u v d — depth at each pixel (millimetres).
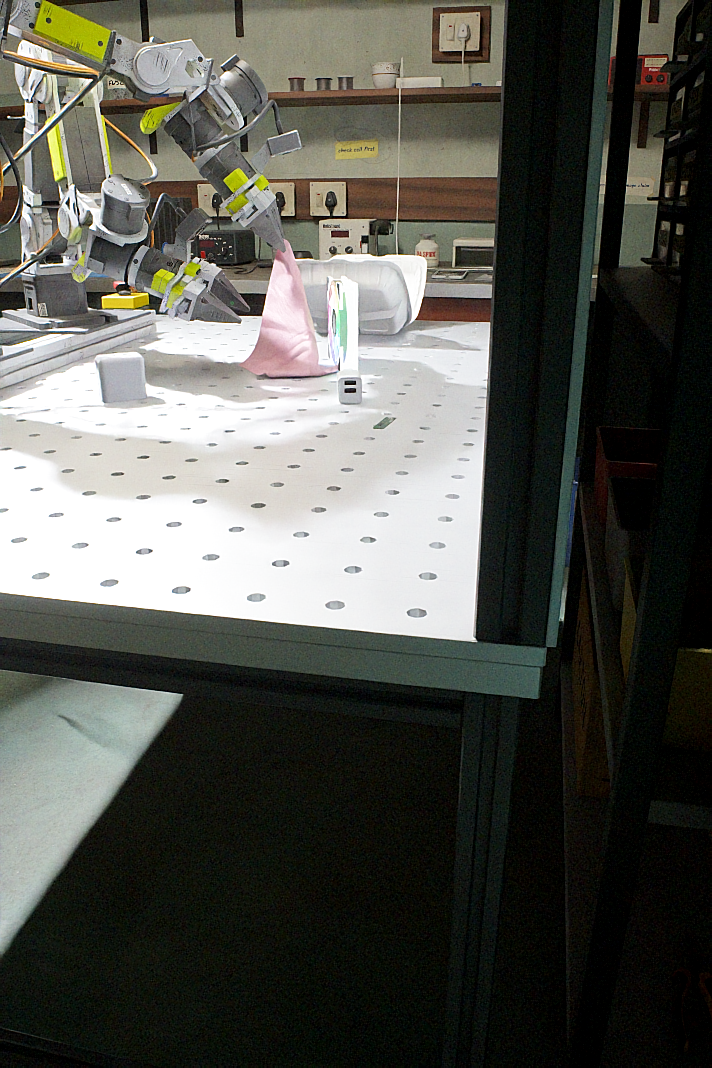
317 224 2515
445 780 1452
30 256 1254
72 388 1067
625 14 1157
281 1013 1027
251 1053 975
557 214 369
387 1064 962
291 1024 1012
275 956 1109
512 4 342
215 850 1295
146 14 2381
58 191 1236
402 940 1133
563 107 352
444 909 1184
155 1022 1013
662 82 2073
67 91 1155
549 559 431
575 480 2380
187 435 852
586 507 1309
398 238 2480
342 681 499
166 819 1361
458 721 492
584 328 385
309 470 741
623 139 1219
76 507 657
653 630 615
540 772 1469
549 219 379
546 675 1769
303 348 1123
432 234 2240
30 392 1049
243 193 1044
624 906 717
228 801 1403
